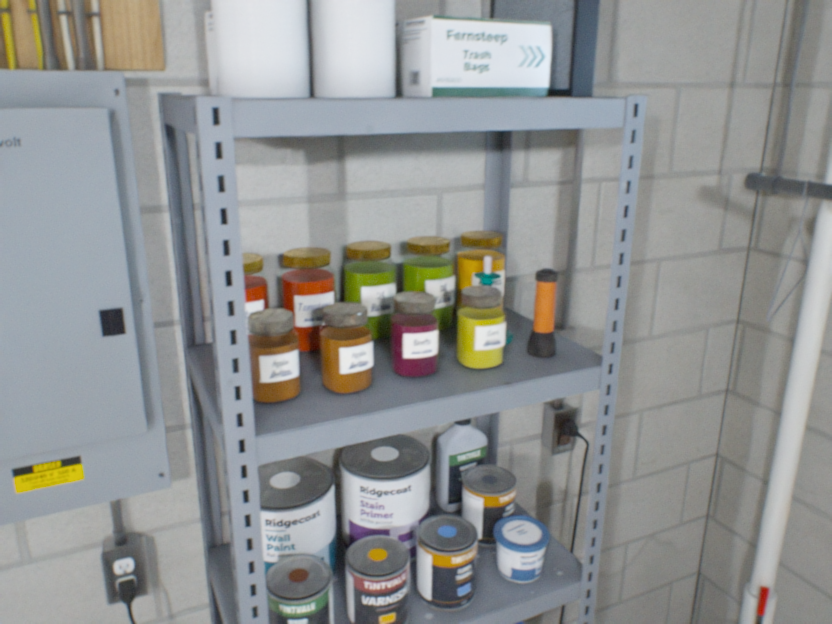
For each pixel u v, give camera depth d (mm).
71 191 1000
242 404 890
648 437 1850
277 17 841
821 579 1745
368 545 1178
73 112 973
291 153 1229
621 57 1475
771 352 1793
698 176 1668
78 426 1096
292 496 1197
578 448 1748
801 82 1628
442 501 1480
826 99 1579
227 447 897
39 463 1114
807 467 1741
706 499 2037
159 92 1079
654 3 1474
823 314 1356
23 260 998
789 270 1717
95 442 1144
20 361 1033
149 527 1308
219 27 854
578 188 1480
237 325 858
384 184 1321
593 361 1171
